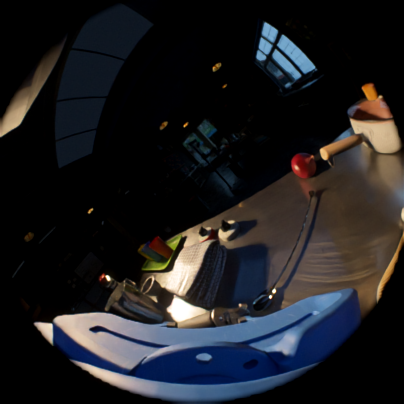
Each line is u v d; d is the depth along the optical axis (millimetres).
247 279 199
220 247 300
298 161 246
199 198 2941
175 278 276
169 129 6420
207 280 225
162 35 858
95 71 865
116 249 5039
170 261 484
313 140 1386
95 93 1304
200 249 306
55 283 1783
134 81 1559
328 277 80
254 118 4411
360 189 93
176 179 5163
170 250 543
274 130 3672
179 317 207
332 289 61
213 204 2950
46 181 1479
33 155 799
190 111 5521
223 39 1654
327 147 137
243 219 375
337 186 153
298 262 144
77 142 1875
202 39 1466
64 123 1164
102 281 318
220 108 4923
